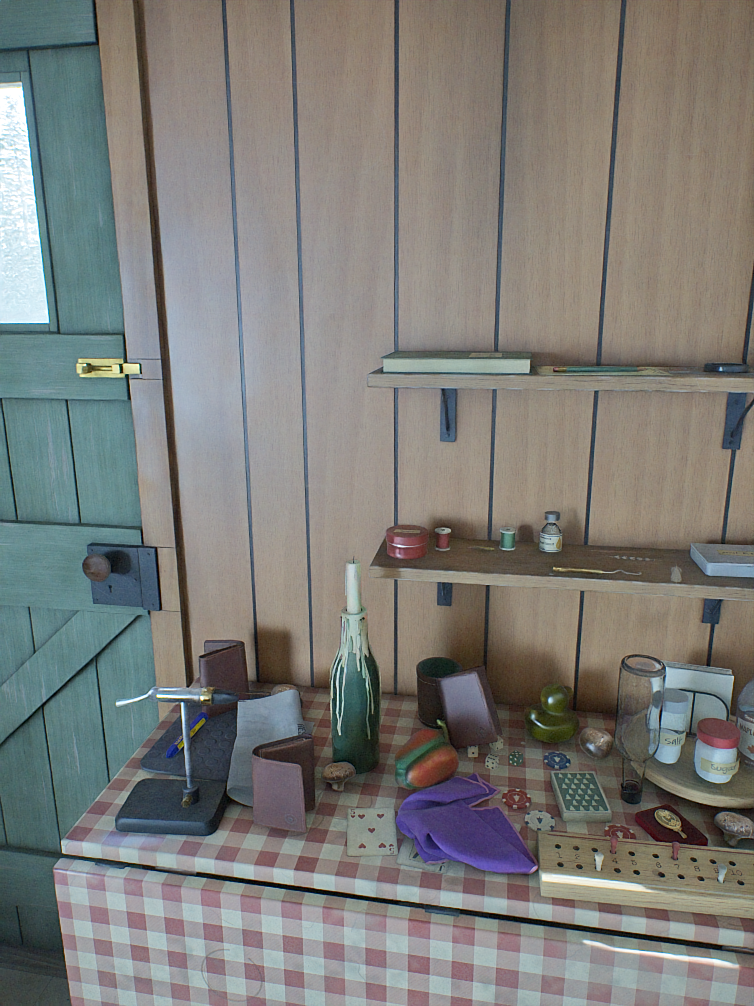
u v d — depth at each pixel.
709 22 0.963
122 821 0.951
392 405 1.167
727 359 1.061
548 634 1.215
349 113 1.071
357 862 0.899
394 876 0.876
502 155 1.048
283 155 1.102
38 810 1.535
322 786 1.040
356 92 1.062
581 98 1.012
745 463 1.091
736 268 1.029
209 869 0.908
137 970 0.940
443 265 1.100
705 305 1.048
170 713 1.228
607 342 1.084
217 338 1.192
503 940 0.826
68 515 1.345
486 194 1.064
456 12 1.013
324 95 1.071
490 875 0.877
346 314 1.144
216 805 0.975
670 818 0.945
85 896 0.924
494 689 1.257
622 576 1.028
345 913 0.857
